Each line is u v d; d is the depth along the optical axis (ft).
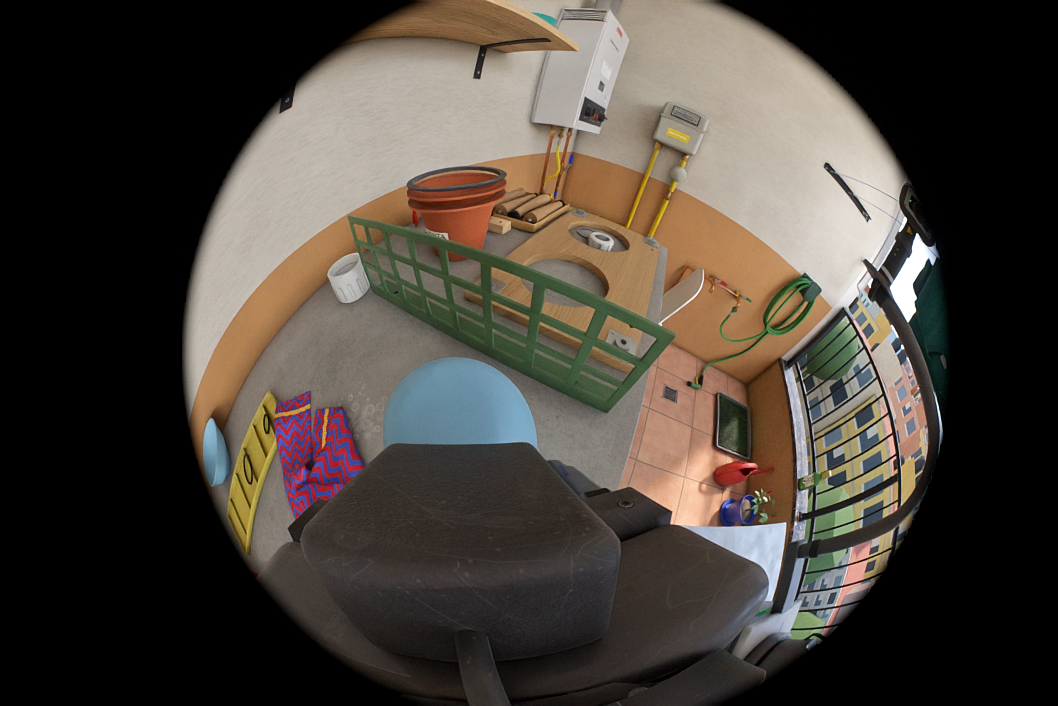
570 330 0.613
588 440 0.784
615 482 0.712
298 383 0.574
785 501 2.409
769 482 3.068
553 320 0.614
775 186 2.110
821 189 1.542
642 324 0.509
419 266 0.654
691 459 3.847
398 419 0.191
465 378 0.234
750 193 2.464
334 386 0.641
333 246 0.864
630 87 1.925
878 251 1.197
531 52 0.910
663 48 1.066
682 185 2.960
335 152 0.483
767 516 2.261
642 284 1.327
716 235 3.313
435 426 0.198
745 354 4.735
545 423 0.790
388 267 1.077
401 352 0.812
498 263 0.536
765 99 1.018
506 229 1.466
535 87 1.416
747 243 3.106
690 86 1.532
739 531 0.994
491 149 1.681
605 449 0.776
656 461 3.728
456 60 0.570
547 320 0.619
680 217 3.395
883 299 0.268
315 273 0.812
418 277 0.702
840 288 2.375
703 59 0.967
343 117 0.345
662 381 4.792
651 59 1.343
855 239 1.557
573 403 0.857
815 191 1.657
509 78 1.084
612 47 0.975
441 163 1.306
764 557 0.845
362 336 0.800
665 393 4.802
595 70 1.208
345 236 0.919
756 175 2.180
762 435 3.955
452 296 0.708
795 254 2.675
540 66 1.168
